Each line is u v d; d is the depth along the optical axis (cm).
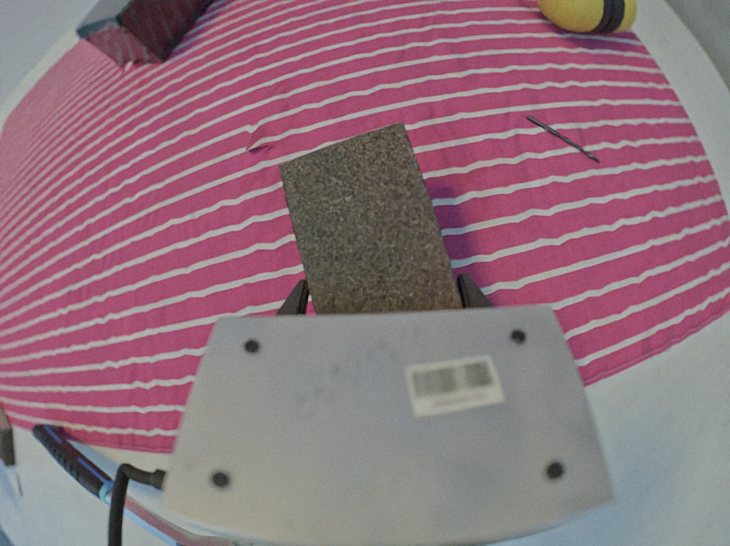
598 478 6.4
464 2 26.2
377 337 11.3
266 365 10.6
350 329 11.6
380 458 8.1
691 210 20.0
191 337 24.5
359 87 25.8
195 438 8.5
